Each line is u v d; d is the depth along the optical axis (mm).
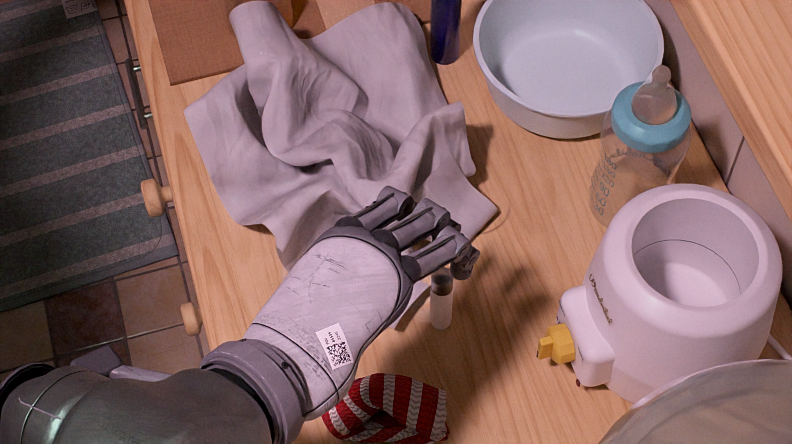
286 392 668
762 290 812
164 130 1039
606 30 1067
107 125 2078
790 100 473
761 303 810
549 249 974
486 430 897
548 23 1079
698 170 1010
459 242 762
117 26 2197
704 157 1016
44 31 2186
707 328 802
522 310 946
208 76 1066
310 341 696
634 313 815
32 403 657
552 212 991
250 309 950
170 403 634
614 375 878
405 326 941
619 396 909
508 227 985
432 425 873
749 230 836
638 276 817
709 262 902
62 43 2171
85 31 2184
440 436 882
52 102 2105
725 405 904
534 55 1069
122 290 1922
